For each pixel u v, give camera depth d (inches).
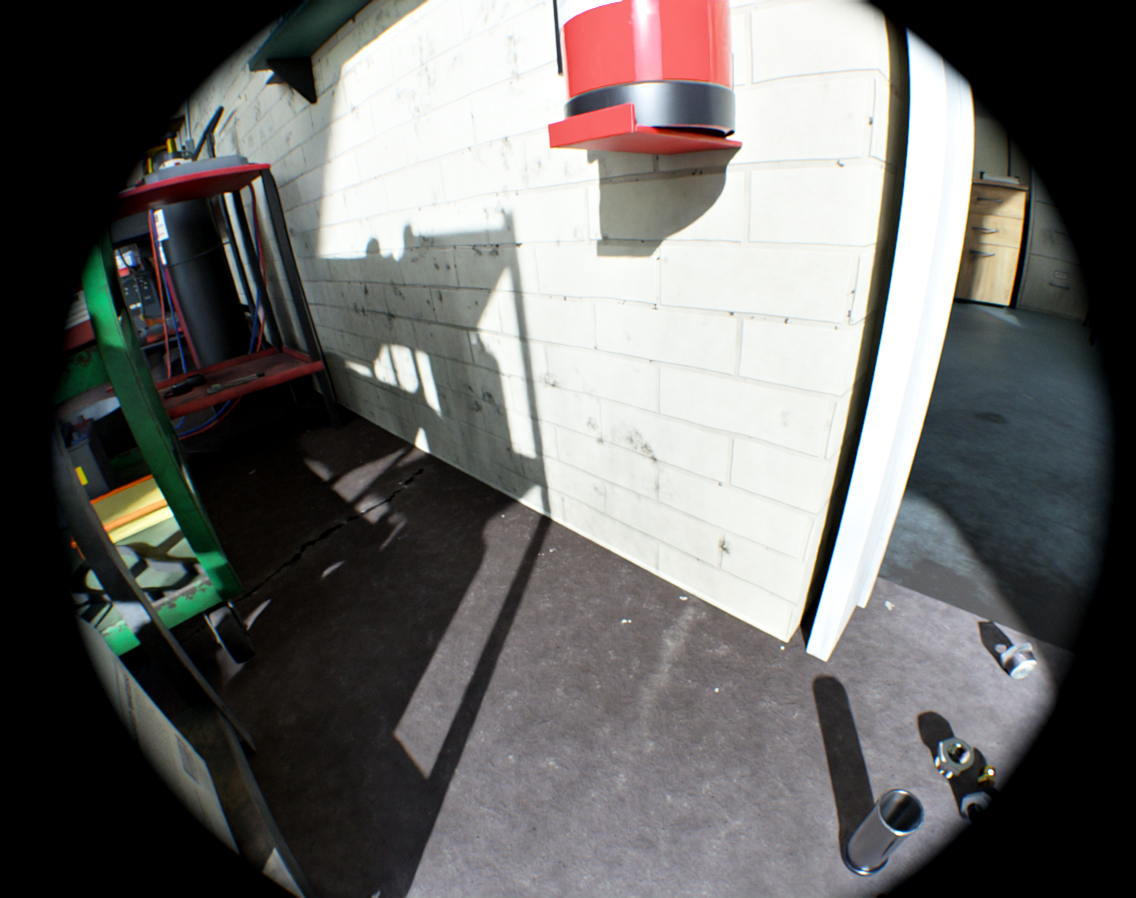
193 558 27.44
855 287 16.45
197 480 48.33
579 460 32.14
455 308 35.33
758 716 21.85
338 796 19.34
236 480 47.65
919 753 18.95
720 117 13.50
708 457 24.37
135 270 118.56
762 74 15.38
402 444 52.45
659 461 26.92
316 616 29.68
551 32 20.24
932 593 27.38
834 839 16.44
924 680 22.25
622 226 22.36
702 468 24.94
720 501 24.98
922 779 17.85
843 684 22.79
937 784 17.47
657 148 16.66
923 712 20.71
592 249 24.18
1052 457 39.68
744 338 20.40
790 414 20.31
